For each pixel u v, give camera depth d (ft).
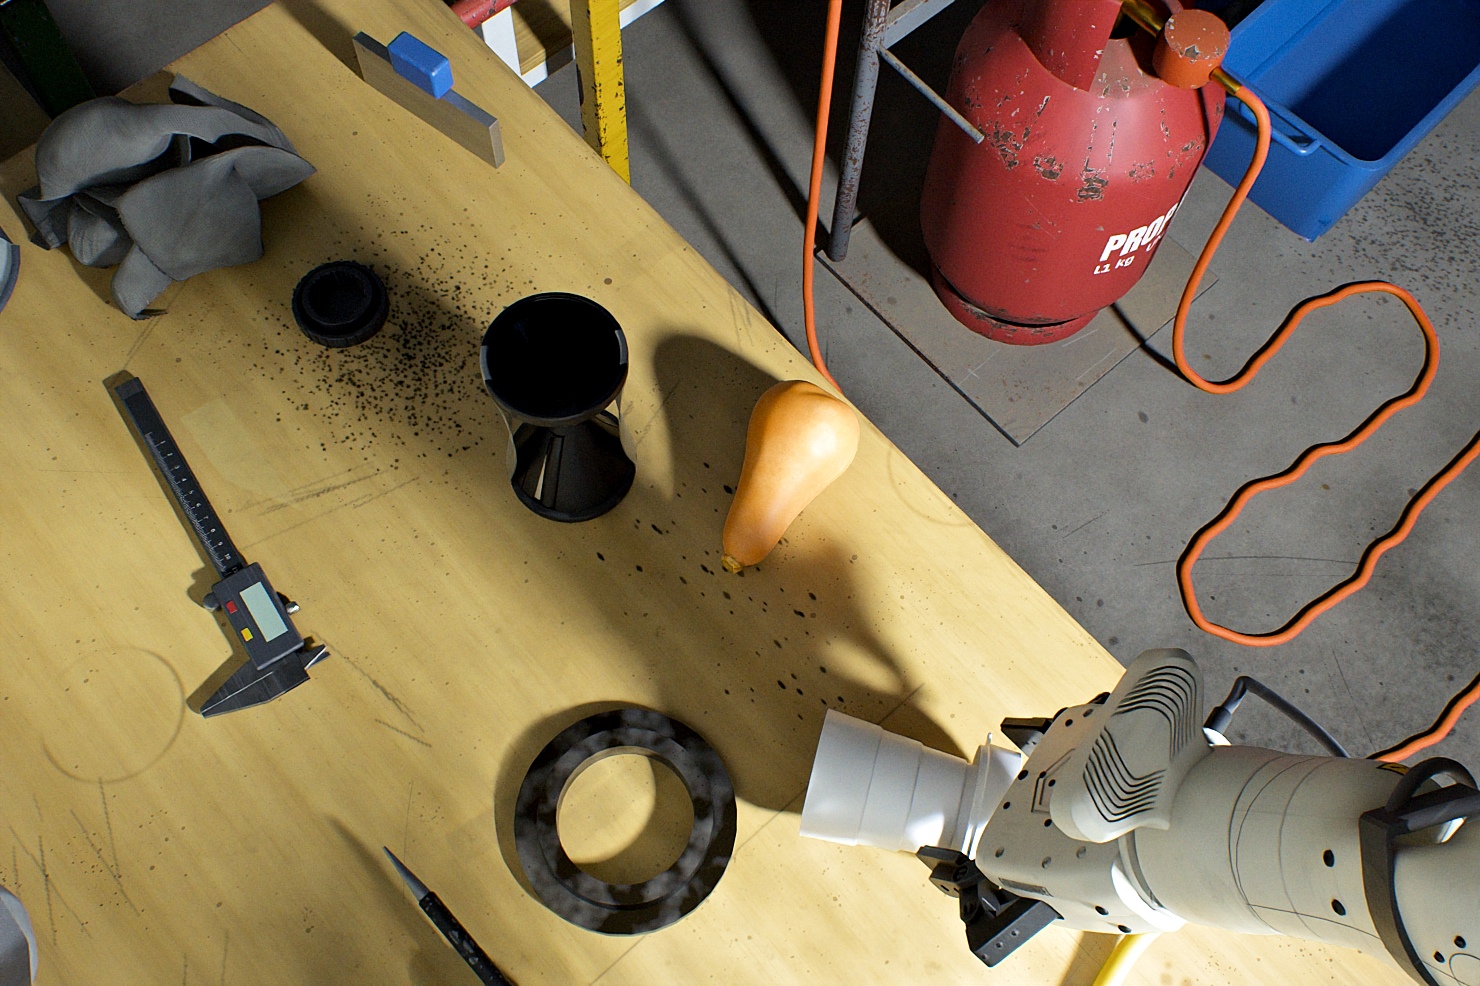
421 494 3.006
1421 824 1.597
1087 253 5.577
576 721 2.817
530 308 2.692
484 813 2.740
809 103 6.943
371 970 2.622
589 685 2.847
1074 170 5.188
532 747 2.794
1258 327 6.492
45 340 3.131
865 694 2.854
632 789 2.765
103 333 3.142
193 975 2.611
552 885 2.663
